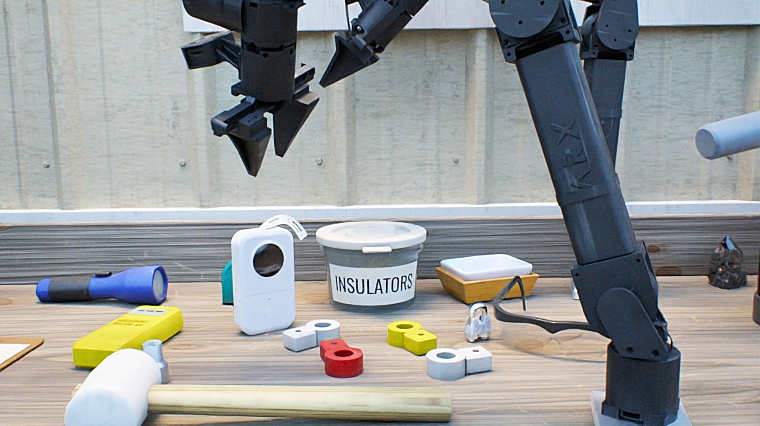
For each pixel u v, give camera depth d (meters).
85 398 0.587
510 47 0.607
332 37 1.151
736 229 1.154
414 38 1.166
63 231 1.155
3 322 0.971
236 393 0.638
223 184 1.203
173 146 1.193
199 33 1.146
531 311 0.988
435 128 1.185
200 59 0.769
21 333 0.923
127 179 1.202
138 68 1.173
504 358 0.813
